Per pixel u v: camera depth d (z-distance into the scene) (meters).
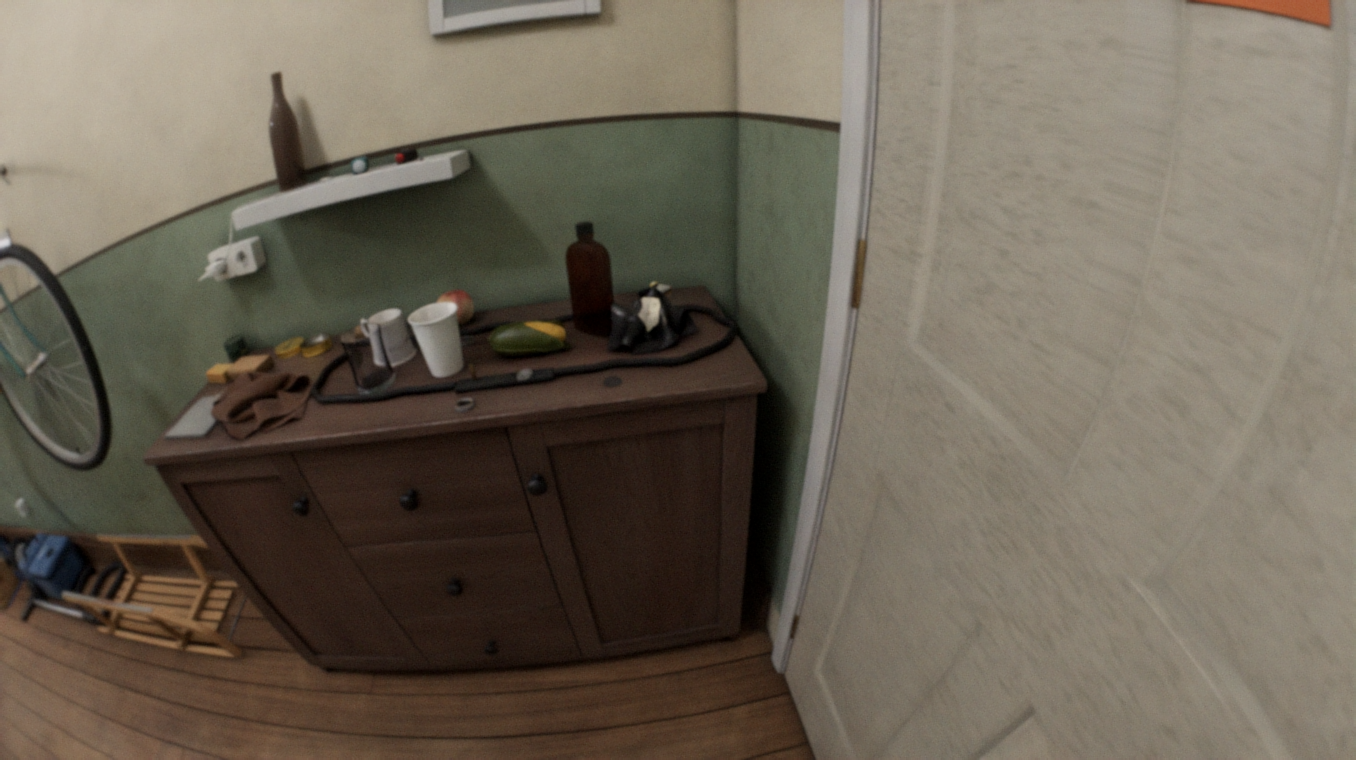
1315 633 0.099
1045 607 0.336
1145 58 0.187
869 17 0.449
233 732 0.804
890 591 0.618
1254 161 0.135
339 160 0.843
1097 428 0.287
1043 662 0.330
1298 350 0.134
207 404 0.749
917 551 0.556
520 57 0.839
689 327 0.929
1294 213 0.118
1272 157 0.123
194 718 0.785
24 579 0.820
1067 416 0.323
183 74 0.606
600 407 0.756
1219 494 0.190
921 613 0.542
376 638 0.985
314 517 0.763
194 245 0.812
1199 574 0.197
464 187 0.948
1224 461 0.183
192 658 0.954
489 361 0.872
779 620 1.096
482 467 0.782
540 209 1.010
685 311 0.921
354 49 0.735
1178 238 0.201
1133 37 0.188
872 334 0.605
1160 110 0.193
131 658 0.847
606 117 0.940
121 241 0.719
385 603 0.912
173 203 0.743
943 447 0.483
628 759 0.965
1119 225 0.249
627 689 1.130
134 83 0.550
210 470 0.661
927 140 0.428
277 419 0.712
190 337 0.913
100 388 0.644
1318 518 0.114
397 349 0.860
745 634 1.269
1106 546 0.276
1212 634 0.180
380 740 0.923
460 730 0.990
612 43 0.863
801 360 0.850
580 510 0.882
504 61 0.835
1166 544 0.223
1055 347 0.325
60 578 0.867
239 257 0.844
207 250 0.831
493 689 1.104
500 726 1.015
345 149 0.836
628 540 0.947
